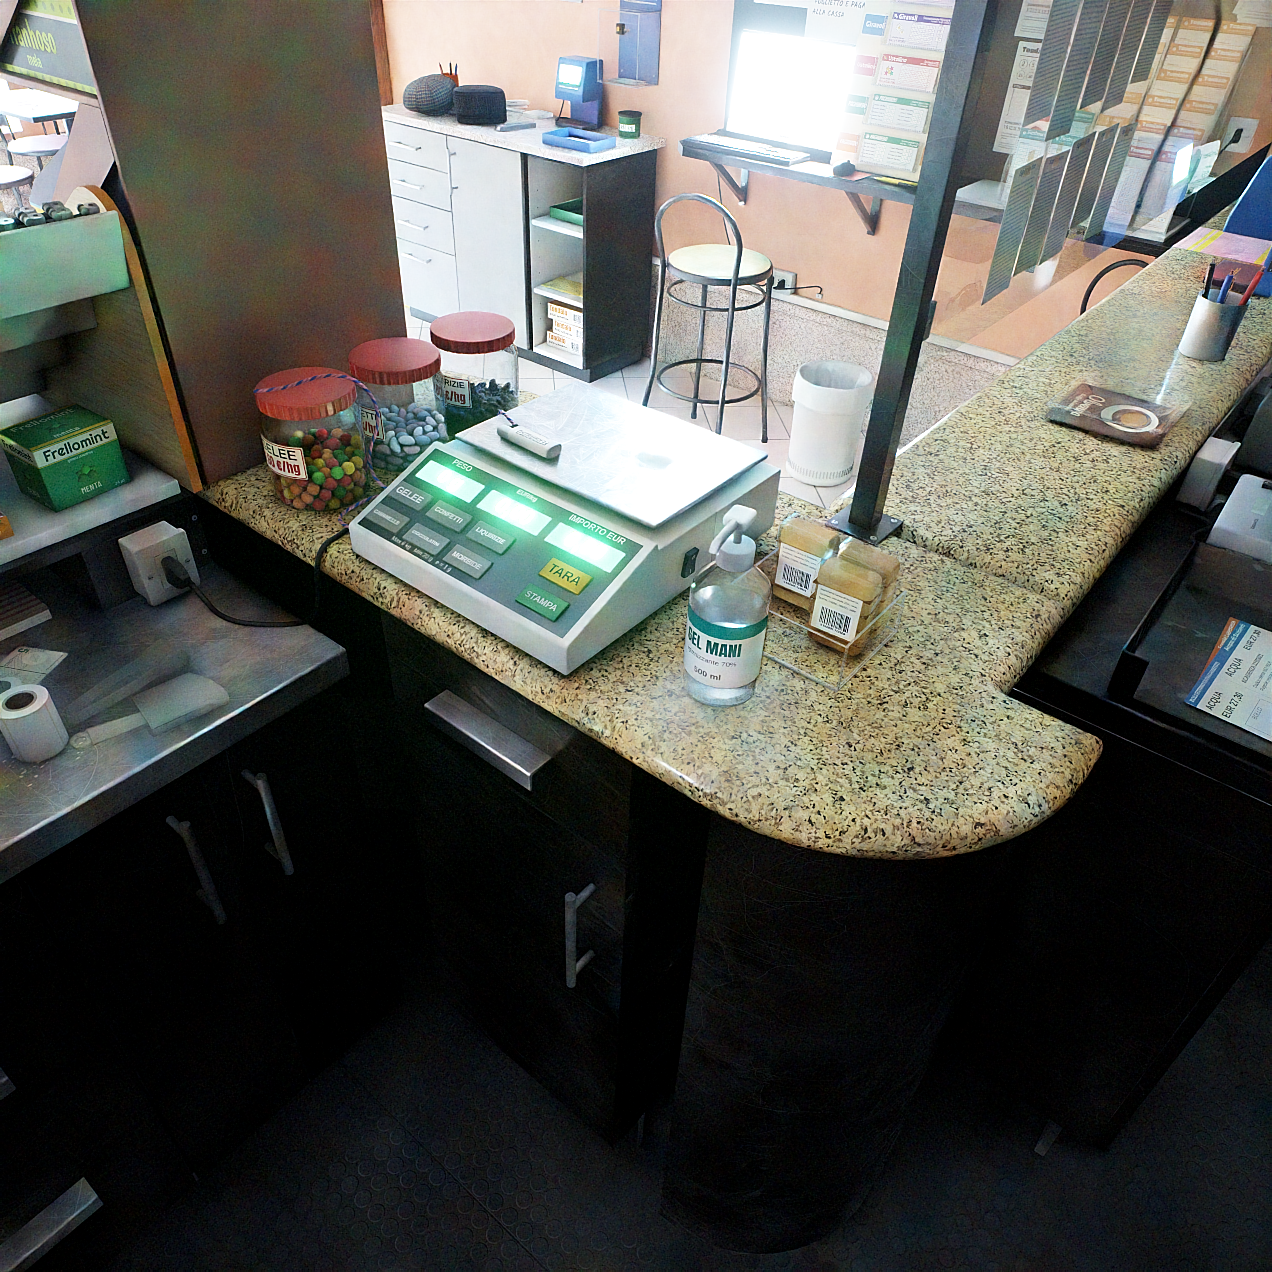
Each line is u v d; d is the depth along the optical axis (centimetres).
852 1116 114.8
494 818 114.3
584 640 89.9
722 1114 116.3
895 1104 119.6
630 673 92.6
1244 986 176.5
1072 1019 133.4
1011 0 282.7
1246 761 100.1
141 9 91.0
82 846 96.2
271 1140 150.0
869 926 89.1
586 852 103.8
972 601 103.7
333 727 117.4
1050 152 271.4
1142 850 113.3
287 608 175.6
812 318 370.4
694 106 364.5
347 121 112.0
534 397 140.6
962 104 85.6
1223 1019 171.2
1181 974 118.1
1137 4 112.1
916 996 99.8
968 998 145.2
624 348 416.0
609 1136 139.4
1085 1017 131.7
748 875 88.6
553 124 392.0
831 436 333.8
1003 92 295.3
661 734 86.2
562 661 89.5
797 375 332.6
